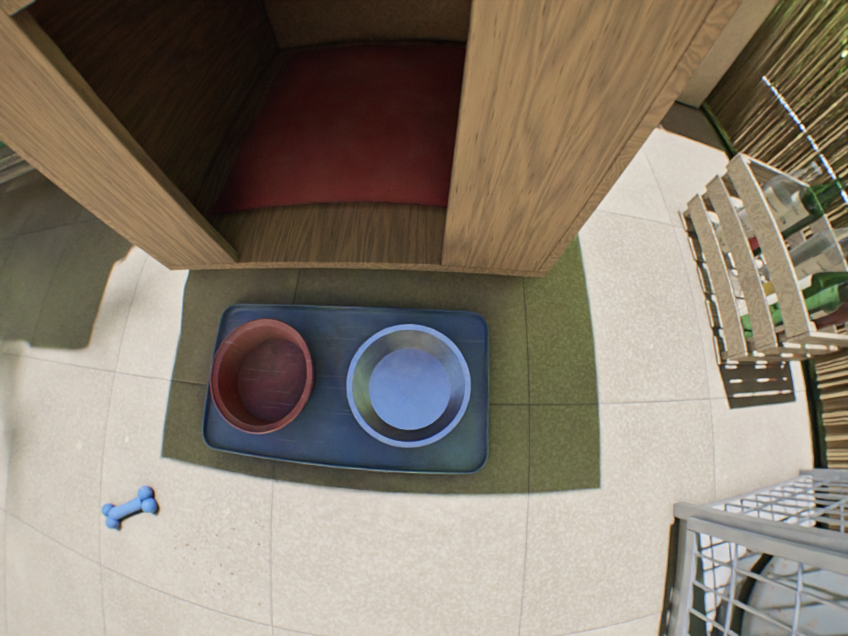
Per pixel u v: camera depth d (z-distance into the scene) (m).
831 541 0.159
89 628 0.313
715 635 0.317
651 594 0.381
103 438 0.435
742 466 0.442
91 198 0.274
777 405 0.477
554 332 0.515
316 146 0.471
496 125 0.229
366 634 0.369
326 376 0.480
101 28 0.210
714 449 0.455
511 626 0.375
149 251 0.417
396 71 0.531
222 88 0.508
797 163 0.477
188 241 0.398
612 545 0.412
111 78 0.257
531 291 0.535
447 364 0.473
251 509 0.421
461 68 0.570
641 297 0.539
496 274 0.493
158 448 0.439
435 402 0.470
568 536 0.419
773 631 0.216
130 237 0.372
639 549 0.408
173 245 0.406
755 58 0.506
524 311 0.525
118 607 0.339
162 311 0.512
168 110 0.384
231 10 0.443
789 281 0.337
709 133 0.731
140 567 0.371
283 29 0.622
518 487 0.443
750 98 0.568
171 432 0.449
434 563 0.408
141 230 0.358
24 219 0.600
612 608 0.378
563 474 0.448
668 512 0.425
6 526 0.347
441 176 0.475
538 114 0.214
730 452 0.452
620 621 0.370
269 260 0.473
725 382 0.492
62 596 0.324
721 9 0.099
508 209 0.337
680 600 0.334
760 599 0.263
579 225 0.351
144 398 0.463
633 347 0.510
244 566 0.392
